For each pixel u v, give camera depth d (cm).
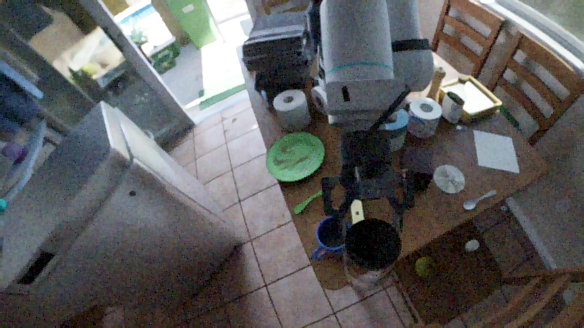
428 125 66.6
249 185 155.9
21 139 81.6
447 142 71.6
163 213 78.3
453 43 108.1
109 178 54.0
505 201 143.2
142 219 70.2
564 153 87.5
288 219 145.0
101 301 69.7
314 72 87.8
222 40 243.7
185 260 102.4
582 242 94.3
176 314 123.6
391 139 64.2
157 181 71.1
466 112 71.5
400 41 32.5
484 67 107.4
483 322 57.6
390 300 125.1
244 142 171.4
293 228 142.7
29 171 68.0
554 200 104.4
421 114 64.7
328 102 24.3
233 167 162.8
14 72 53.1
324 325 121.1
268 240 140.4
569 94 66.4
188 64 235.8
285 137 72.3
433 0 108.1
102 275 63.7
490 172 67.0
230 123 181.3
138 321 121.1
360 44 23.7
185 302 126.6
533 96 89.4
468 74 121.2
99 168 49.5
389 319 121.1
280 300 126.8
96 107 63.5
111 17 79.1
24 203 47.6
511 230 136.1
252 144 170.0
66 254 48.5
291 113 67.6
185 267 105.0
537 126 95.8
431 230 60.9
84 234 51.1
